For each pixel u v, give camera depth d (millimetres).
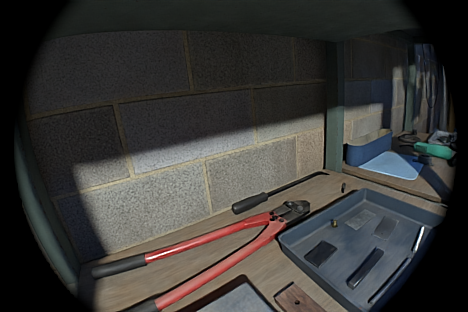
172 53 495
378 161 850
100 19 286
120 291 362
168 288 371
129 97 467
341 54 708
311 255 408
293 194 684
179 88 521
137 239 535
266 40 628
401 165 776
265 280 373
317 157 869
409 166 755
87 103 422
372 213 515
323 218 498
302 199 646
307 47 723
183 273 408
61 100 391
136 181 508
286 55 680
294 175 813
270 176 747
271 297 336
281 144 745
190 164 579
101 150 453
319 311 284
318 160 877
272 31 502
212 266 422
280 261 416
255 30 481
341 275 352
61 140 405
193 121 557
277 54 660
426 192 562
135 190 511
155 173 534
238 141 645
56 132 397
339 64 711
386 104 1148
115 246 506
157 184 538
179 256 458
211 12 341
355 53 889
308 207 570
